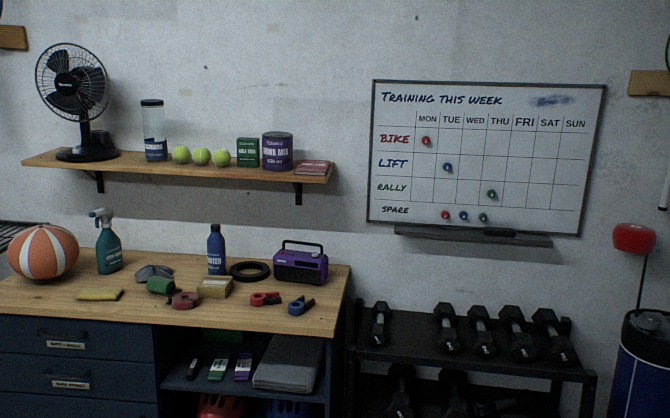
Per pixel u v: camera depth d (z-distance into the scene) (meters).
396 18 1.938
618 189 2.024
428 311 2.263
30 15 2.094
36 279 2.006
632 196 2.026
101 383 1.954
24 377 1.984
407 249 2.192
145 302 1.916
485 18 1.904
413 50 1.962
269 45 2.018
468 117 1.993
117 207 2.290
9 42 2.114
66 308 1.872
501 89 1.951
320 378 1.994
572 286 2.155
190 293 1.923
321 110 2.066
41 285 2.025
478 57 1.944
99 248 2.073
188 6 2.013
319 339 2.145
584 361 2.244
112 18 2.059
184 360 2.085
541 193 2.044
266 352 2.053
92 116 2.184
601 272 2.125
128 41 2.078
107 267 2.101
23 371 1.977
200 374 2.006
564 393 2.298
